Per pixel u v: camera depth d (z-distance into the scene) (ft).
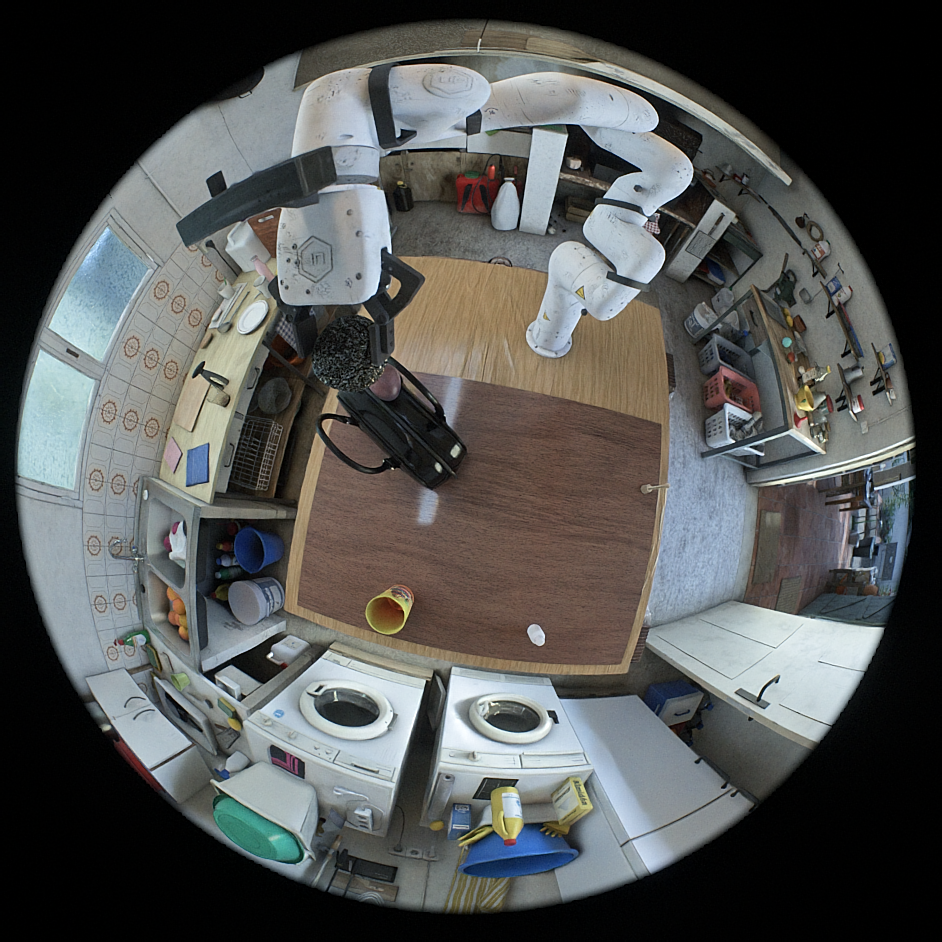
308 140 0.292
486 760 2.262
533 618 1.999
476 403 2.275
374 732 2.580
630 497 2.131
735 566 4.916
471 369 2.332
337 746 2.159
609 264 6.092
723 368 4.812
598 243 1.219
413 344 2.383
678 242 4.864
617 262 1.203
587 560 2.061
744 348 5.338
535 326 2.210
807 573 4.604
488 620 2.004
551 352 2.313
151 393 2.629
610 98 0.254
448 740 2.635
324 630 4.945
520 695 3.794
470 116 0.404
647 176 0.717
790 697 0.876
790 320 2.859
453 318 2.421
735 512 5.137
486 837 1.313
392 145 0.397
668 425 2.231
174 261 2.061
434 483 1.798
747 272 4.422
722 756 2.038
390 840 1.441
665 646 3.852
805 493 5.086
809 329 2.613
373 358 0.808
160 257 1.735
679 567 5.003
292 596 2.049
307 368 5.089
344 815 1.487
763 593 4.705
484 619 2.006
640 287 1.219
